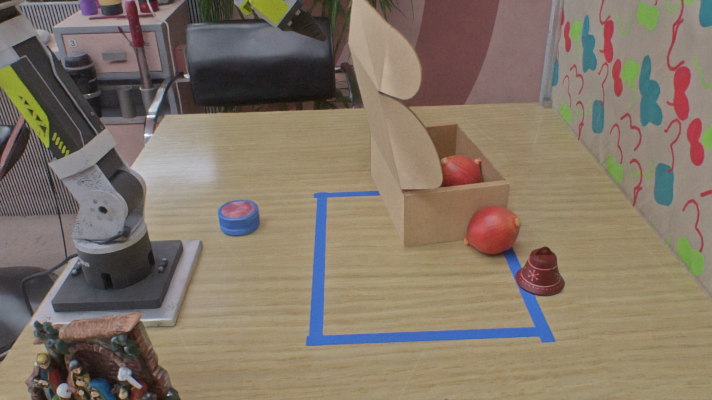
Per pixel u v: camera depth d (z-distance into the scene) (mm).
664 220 919
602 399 669
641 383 687
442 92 2644
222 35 1935
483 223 876
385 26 775
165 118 1421
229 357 741
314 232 978
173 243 912
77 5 2287
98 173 746
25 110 707
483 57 2570
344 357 735
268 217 1022
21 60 685
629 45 1013
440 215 916
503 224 868
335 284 859
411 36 2518
